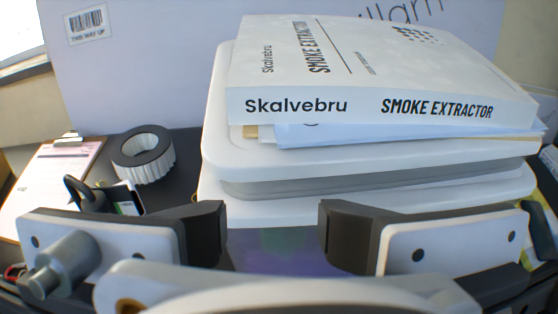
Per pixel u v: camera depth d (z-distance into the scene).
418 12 0.554
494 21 0.552
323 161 0.202
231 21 0.555
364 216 0.095
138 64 0.589
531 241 0.376
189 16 0.537
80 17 0.492
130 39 0.549
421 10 0.550
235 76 0.207
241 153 0.208
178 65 0.604
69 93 0.604
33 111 0.711
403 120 0.213
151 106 0.660
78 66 0.565
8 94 0.653
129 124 0.684
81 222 0.052
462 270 0.052
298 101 0.202
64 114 0.739
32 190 0.485
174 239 0.052
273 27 0.305
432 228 0.050
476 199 0.234
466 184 0.249
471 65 0.252
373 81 0.203
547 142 0.848
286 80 0.201
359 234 0.097
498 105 0.202
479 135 0.218
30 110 0.707
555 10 0.567
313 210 0.231
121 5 0.497
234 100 0.200
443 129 0.211
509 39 0.671
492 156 0.218
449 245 0.051
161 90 0.637
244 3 0.533
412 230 0.050
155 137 0.558
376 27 0.324
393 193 0.242
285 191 0.250
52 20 0.477
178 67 0.607
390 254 0.051
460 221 0.052
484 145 0.215
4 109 0.682
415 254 0.051
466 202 0.235
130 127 0.690
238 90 0.196
